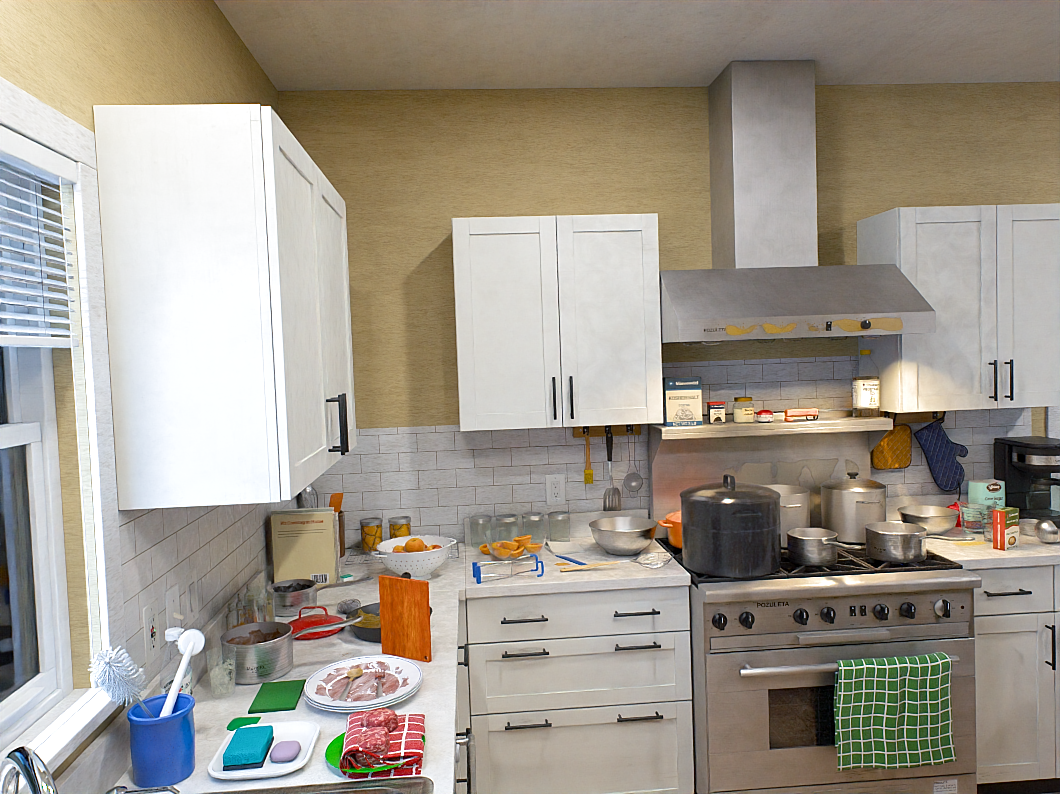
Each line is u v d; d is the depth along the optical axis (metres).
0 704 1.278
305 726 1.654
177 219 1.554
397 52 2.789
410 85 3.130
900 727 2.578
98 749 1.414
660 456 3.228
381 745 1.473
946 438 3.335
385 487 3.242
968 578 2.609
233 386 1.577
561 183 3.241
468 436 3.258
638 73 3.086
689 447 3.236
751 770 2.613
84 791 1.360
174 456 1.574
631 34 2.704
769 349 3.340
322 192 2.115
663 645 2.722
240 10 2.418
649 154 3.264
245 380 1.578
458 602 2.491
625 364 2.969
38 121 1.306
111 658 1.329
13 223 1.253
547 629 2.688
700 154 3.280
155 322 1.560
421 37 2.666
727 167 3.066
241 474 1.586
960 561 2.771
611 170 3.254
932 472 3.344
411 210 3.200
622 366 2.968
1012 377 3.037
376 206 3.188
